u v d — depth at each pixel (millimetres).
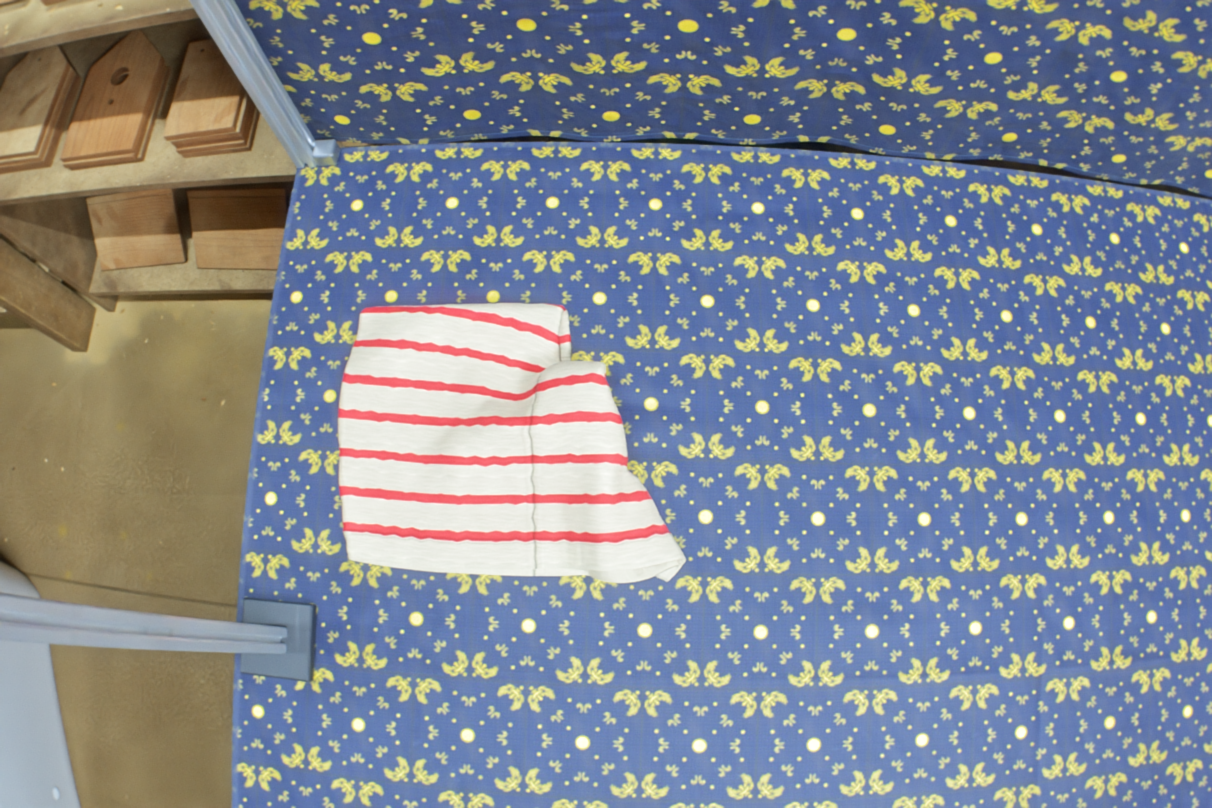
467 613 646
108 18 688
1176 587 634
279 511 668
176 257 1370
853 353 690
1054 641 628
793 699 625
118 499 1386
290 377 695
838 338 693
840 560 650
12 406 1435
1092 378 681
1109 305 697
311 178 741
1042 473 662
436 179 737
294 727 625
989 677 624
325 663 638
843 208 722
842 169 732
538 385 656
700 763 615
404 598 650
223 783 1264
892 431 674
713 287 706
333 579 654
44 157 1004
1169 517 649
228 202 1309
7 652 1154
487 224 724
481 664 637
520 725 625
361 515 660
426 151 744
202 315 1467
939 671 627
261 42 601
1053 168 941
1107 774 598
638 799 610
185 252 1374
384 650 640
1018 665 625
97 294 1389
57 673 1308
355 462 671
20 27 696
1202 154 664
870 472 666
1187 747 599
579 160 738
